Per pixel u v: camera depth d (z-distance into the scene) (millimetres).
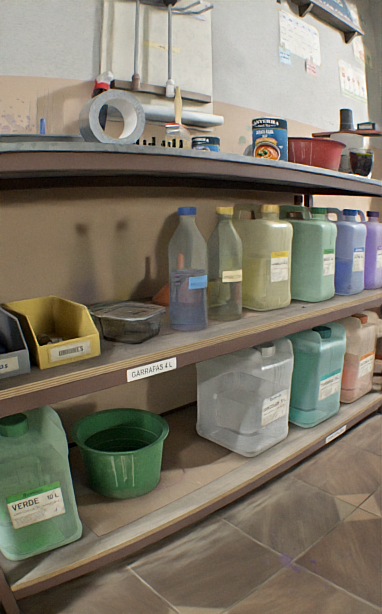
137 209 1260
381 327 1890
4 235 1019
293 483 1211
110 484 988
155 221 1309
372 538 937
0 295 1043
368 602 734
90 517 928
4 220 1011
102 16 1019
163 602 782
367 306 1331
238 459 1183
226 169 843
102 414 1140
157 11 1118
